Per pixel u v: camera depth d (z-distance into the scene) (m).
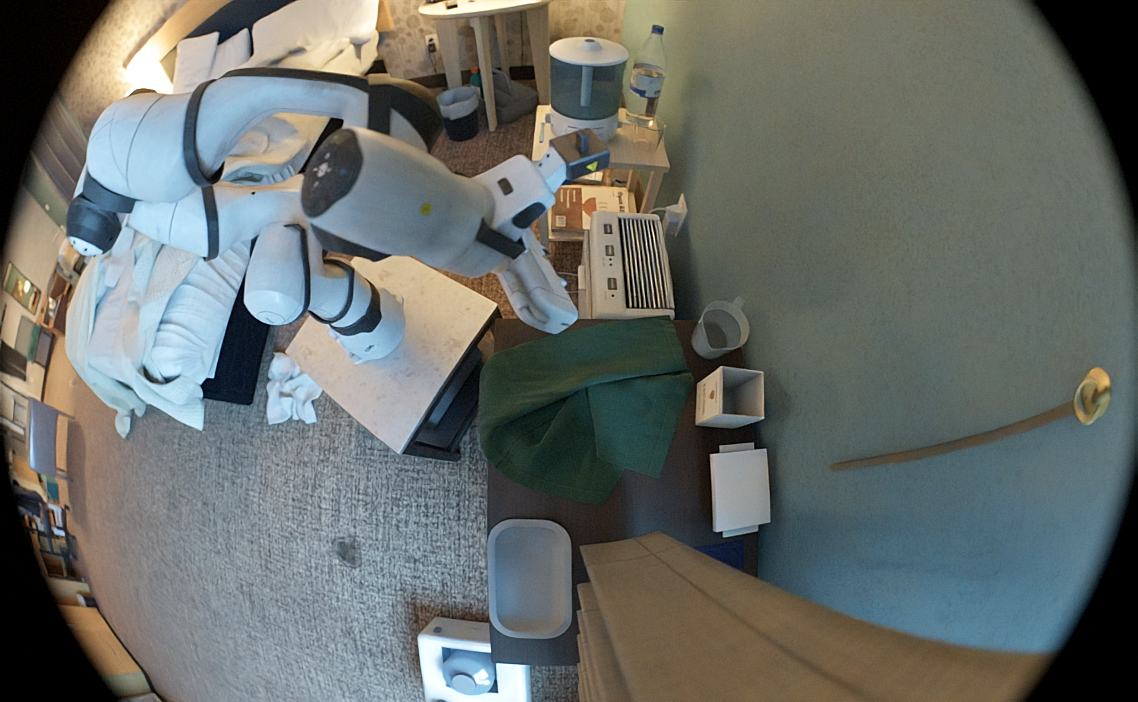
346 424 1.064
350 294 0.515
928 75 0.134
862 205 0.284
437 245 0.262
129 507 0.719
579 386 0.501
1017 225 0.096
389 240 0.225
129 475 0.794
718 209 0.676
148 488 0.810
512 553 0.440
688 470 0.493
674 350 0.547
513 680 0.642
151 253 0.497
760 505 0.437
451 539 0.956
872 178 0.259
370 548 0.919
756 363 0.550
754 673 0.087
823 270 0.370
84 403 0.831
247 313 0.871
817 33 0.259
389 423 0.646
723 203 0.649
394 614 0.841
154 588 0.580
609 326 0.569
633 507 0.473
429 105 0.258
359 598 0.846
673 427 0.514
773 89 0.402
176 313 0.554
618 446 0.496
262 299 0.333
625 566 0.292
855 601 0.238
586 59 0.600
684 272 0.911
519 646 0.388
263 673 0.610
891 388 0.259
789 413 0.447
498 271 0.368
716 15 0.500
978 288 0.149
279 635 0.720
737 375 0.474
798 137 0.375
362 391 0.665
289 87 0.185
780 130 0.414
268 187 0.343
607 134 0.811
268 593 0.786
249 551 0.838
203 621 0.626
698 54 0.641
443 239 0.260
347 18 0.987
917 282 0.221
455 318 0.732
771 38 0.359
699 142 0.733
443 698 0.598
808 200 0.383
